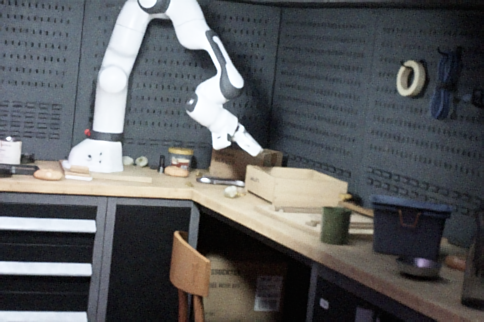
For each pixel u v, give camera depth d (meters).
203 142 4.165
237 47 4.171
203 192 3.543
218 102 3.531
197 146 4.159
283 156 4.107
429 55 3.222
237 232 4.315
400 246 2.727
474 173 2.972
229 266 3.843
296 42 4.072
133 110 4.067
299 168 3.973
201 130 4.158
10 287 3.448
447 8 3.190
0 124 3.913
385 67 3.454
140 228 3.563
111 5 4.003
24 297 3.465
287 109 4.275
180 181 3.761
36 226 3.428
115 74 3.640
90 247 3.517
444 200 3.096
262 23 4.194
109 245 3.535
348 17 3.706
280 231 2.942
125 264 3.559
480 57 2.984
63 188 3.457
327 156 3.777
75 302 3.519
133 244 3.561
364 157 3.537
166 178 3.805
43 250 3.470
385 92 3.443
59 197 3.468
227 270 3.843
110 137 3.721
